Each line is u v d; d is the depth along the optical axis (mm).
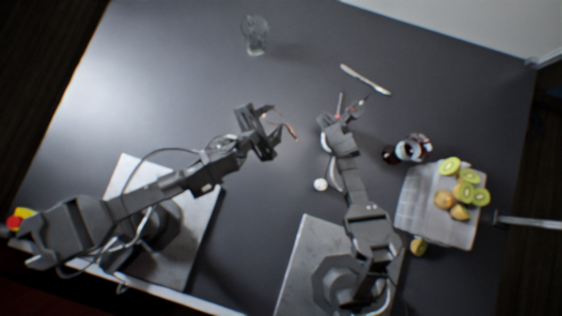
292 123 913
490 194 898
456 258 862
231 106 915
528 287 1611
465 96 950
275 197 872
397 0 911
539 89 1766
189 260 818
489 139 928
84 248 405
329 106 927
